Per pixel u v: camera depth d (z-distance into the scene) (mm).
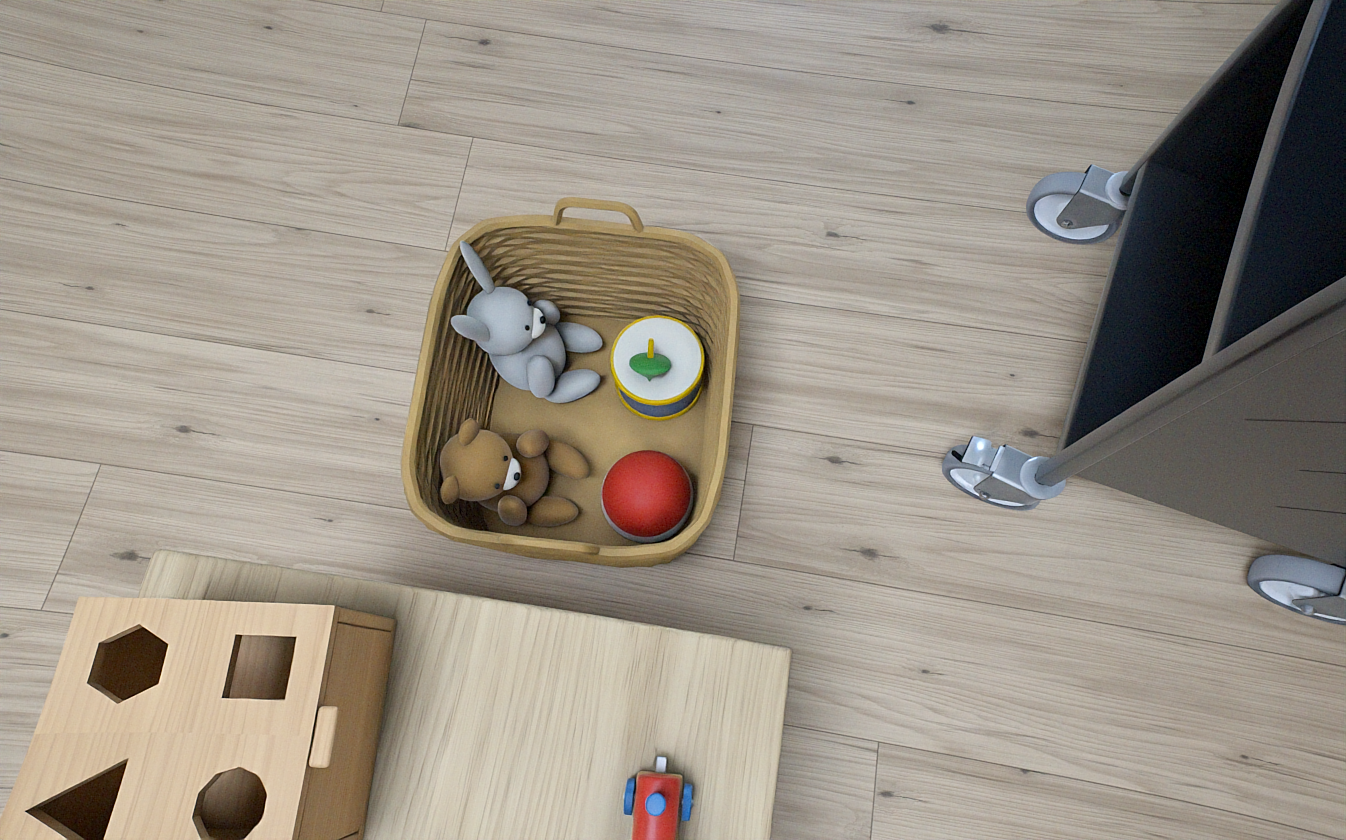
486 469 1033
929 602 1177
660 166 1360
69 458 1239
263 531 1209
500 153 1367
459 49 1418
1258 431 811
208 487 1227
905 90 1392
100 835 628
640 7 1438
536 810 679
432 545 1202
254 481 1228
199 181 1356
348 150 1370
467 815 679
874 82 1397
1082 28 1418
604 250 1114
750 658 708
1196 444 877
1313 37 797
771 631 1167
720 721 695
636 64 1409
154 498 1223
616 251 1111
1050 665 1154
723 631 1168
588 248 1118
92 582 1193
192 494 1224
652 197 1345
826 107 1385
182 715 576
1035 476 1069
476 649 712
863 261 1314
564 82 1401
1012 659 1157
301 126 1381
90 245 1327
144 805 563
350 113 1387
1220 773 1120
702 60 1410
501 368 1161
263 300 1302
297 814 561
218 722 575
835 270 1310
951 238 1322
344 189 1351
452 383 1099
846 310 1292
